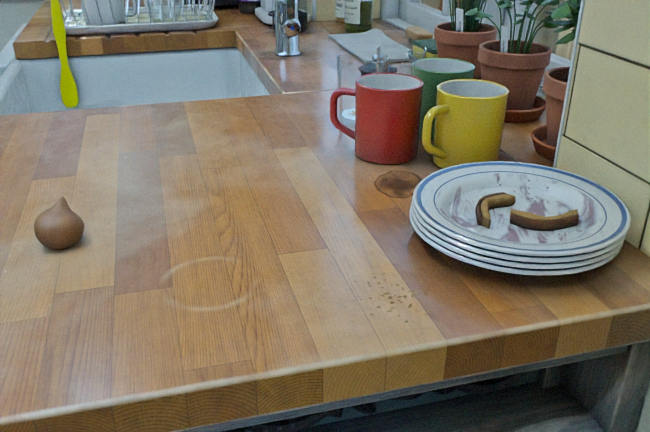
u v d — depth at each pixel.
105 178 0.763
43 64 1.503
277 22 1.305
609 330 0.529
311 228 0.650
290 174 0.774
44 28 1.606
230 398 0.454
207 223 0.660
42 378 0.449
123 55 1.543
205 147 0.856
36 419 0.420
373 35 1.492
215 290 0.549
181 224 0.658
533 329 0.505
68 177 0.766
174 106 1.019
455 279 0.565
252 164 0.803
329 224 0.658
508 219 0.619
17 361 0.465
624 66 0.603
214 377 0.451
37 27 1.618
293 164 0.803
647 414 0.637
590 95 0.655
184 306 0.528
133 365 0.462
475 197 0.663
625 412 0.633
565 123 0.702
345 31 1.568
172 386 0.442
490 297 0.540
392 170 0.786
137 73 1.568
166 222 0.662
